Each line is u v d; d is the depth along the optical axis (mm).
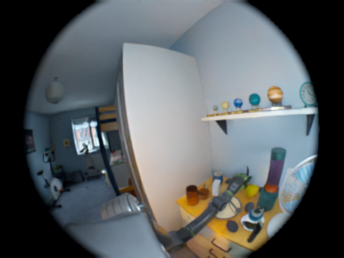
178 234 299
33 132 1054
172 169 641
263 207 290
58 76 766
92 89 1670
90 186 2105
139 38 796
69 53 555
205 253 392
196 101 763
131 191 1779
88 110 2773
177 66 673
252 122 534
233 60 532
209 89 773
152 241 77
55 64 547
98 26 449
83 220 916
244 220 266
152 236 86
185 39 821
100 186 2165
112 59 1024
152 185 563
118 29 583
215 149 833
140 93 534
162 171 602
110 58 988
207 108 834
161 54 602
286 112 254
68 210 997
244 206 386
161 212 587
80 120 2650
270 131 436
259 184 500
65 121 2294
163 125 610
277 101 309
